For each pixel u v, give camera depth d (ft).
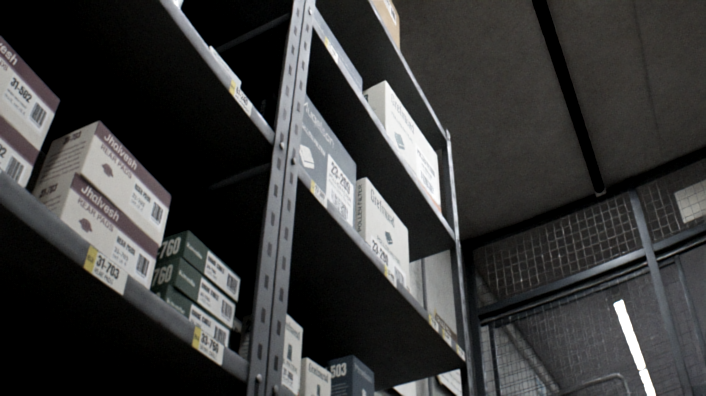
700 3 9.051
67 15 2.762
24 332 2.145
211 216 3.807
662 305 9.671
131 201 2.335
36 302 2.013
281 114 3.656
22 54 2.862
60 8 2.733
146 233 2.368
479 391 9.935
